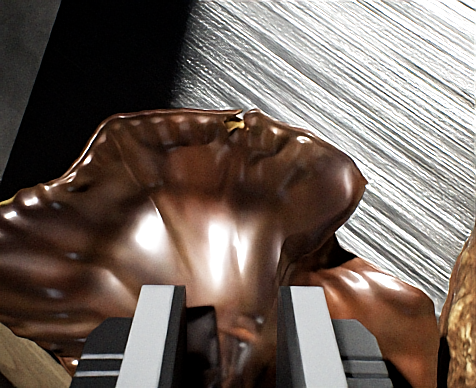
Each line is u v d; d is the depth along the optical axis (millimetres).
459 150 199
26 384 1391
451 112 198
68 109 268
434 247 209
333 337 102
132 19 244
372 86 207
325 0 208
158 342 100
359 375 101
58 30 261
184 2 232
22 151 286
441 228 207
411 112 203
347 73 210
